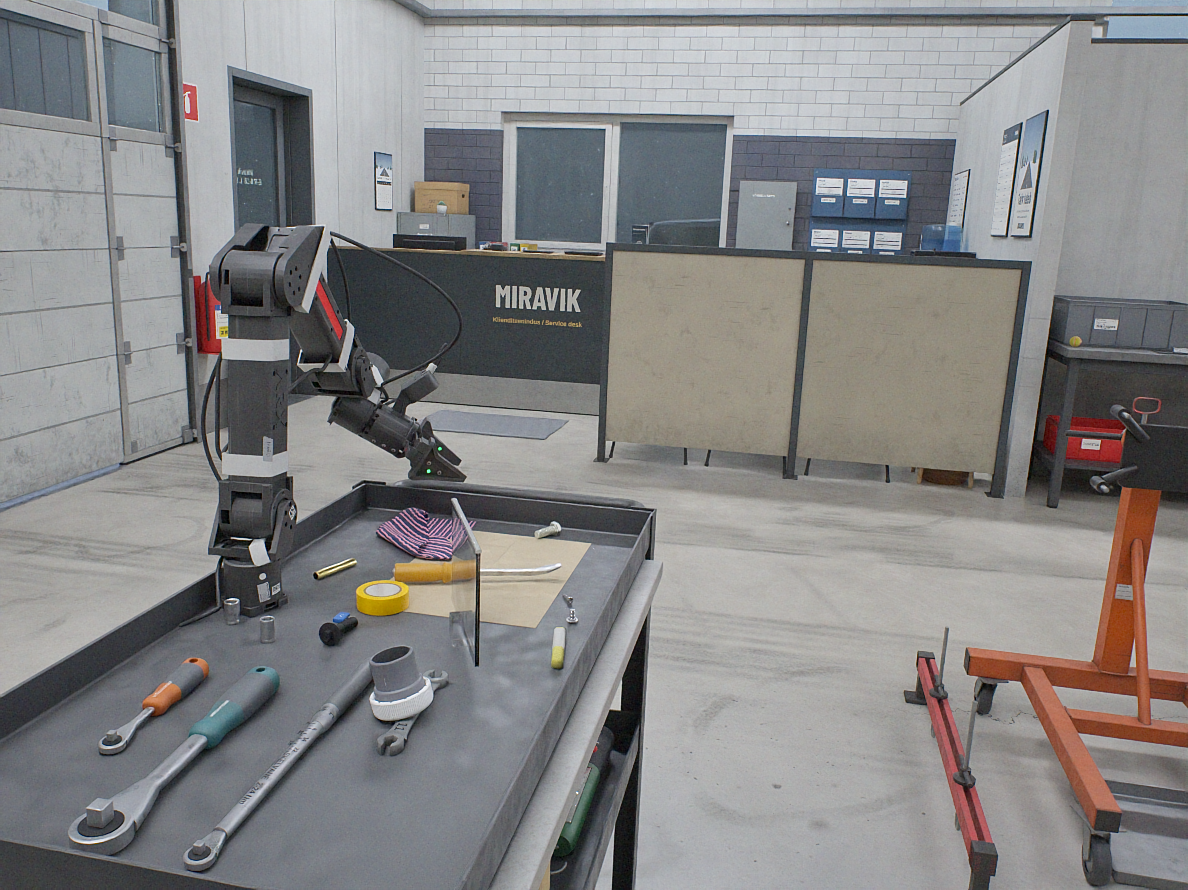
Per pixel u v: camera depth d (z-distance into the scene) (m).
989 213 5.909
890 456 4.958
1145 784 2.279
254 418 1.040
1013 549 4.074
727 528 4.202
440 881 0.646
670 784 2.262
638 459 5.367
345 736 0.820
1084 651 3.088
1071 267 5.117
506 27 8.001
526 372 6.560
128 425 4.793
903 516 4.486
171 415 5.133
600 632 1.004
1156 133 4.903
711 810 2.168
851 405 4.944
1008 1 7.193
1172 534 4.375
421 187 8.057
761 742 2.463
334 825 0.701
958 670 2.917
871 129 7.578
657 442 5.202
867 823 2.143
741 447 5.111
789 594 3.470
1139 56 4.847
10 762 0.763
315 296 1.132
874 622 3.251
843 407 4.955
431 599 1.118
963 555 3.971
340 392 1.295
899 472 5.311
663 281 5.012
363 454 5.232
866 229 7.737
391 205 7.763
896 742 2.490
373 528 1.364
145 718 0.823
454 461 1.428
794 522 4.327
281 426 1.067
